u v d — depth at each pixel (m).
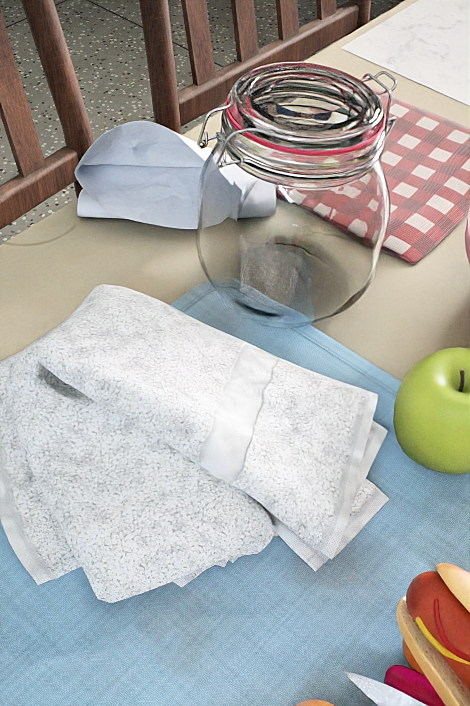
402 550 0.487
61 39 0.937
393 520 0.500
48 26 0.919
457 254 0.657
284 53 1.195
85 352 0.491
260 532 0.466
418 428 0.493
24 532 0.481
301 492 0.471
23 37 2.319
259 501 0.471
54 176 1.007
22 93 0.941
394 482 0.517
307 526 0.467
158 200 0.670
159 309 0.538
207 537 0.460
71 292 0.621
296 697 0.432
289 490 0.470
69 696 0.430
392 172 0.710
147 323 0.522
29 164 0.981
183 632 0.453
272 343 0.587
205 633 0.453
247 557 0.482
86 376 0.483
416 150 0.731
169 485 0.473
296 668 0.442
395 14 0.896
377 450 0.515
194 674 0.439
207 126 0.759
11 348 0.585
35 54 2.264
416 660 0.388
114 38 2.326
